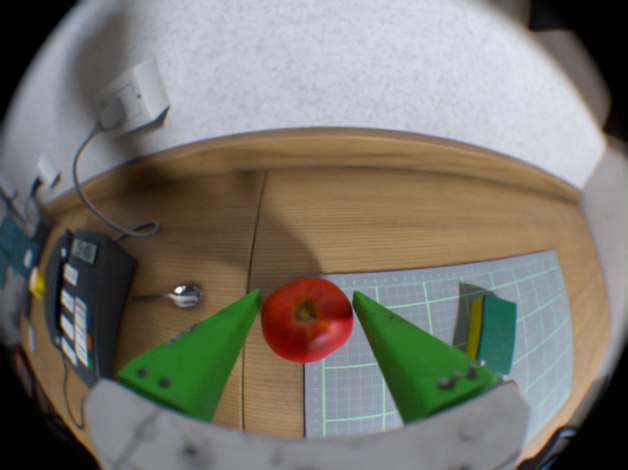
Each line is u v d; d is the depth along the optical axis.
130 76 0.114
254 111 0.232
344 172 0.275
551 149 0.197
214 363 0.061
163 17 0.088
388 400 0.131
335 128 0.250
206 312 0.180
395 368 0.064
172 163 0.253
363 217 0.235
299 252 0.214
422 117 0.231
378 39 0.149
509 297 0.165
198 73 0.173
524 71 0.107
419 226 0.227
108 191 0.275
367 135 0.241
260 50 0.163
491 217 0.232
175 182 0.284
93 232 0.155
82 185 0.254
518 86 0.135
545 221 0.226
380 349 0.082
